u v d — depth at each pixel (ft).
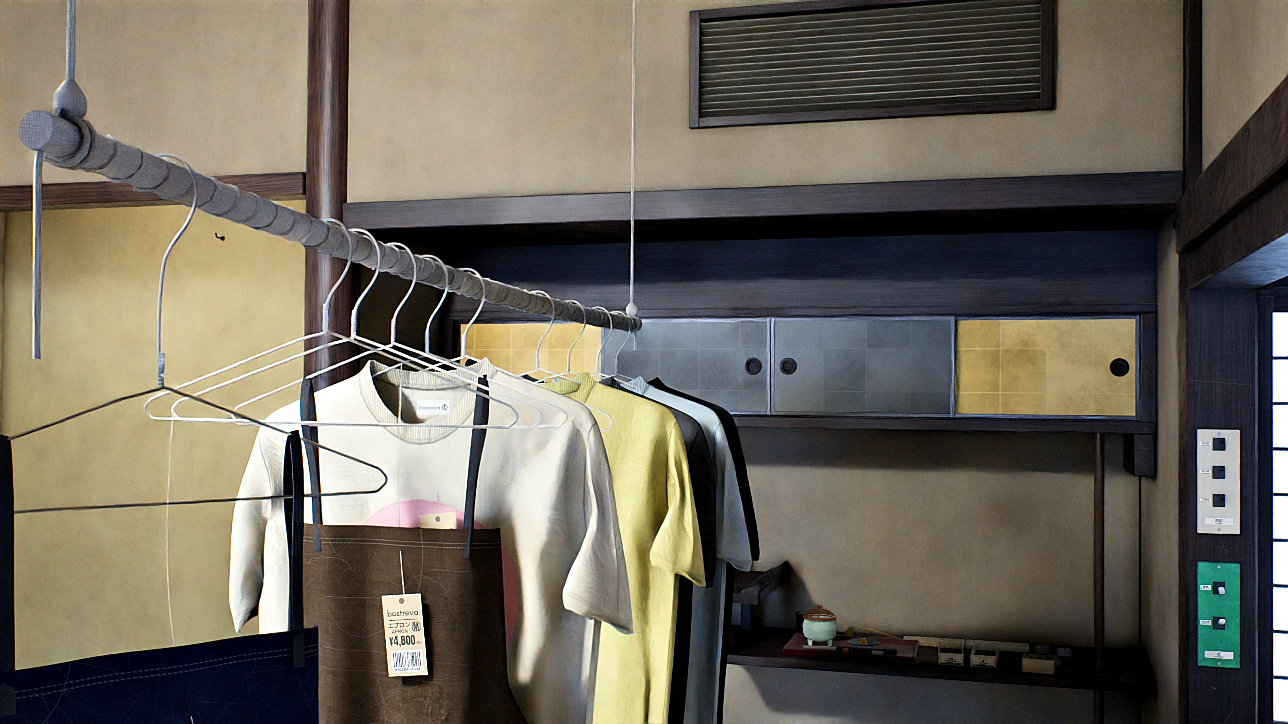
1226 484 7.805
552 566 4.553
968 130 8.394
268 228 3.575
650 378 10.840
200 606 13.607
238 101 10.010
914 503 11.472
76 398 14.122
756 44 8.826
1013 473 11.230
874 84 8.614
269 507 4.873
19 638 14.279
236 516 4.866
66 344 14.175
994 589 11.257
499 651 4.317
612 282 10.966
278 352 13.394
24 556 14.282
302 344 13.313
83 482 14.072
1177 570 8.460
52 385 14.218
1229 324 7.844
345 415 4.760
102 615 13.965
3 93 10.671
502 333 11.330
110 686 3.002
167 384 13.783
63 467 14.153
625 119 9.082
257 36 9.972
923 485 11.452
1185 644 7.920
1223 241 6.523
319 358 9.638
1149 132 8.071
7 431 14.384
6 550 2.835
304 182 9.801
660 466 5.889
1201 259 7.291
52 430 14.206
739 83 8.866
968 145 8.392
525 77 9.311
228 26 10.050
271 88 9.926
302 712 3.356
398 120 9.603
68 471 14.133
